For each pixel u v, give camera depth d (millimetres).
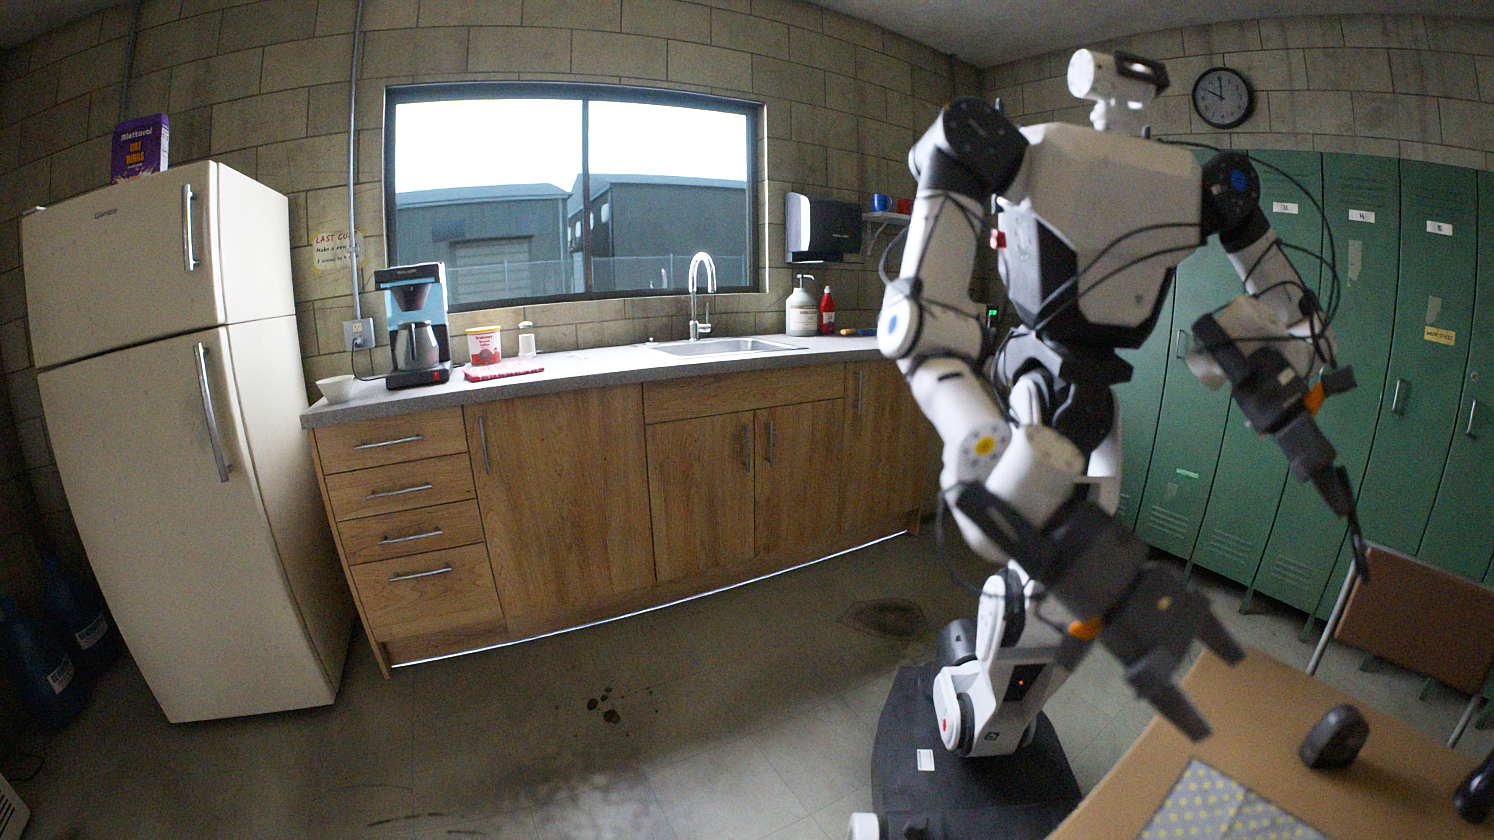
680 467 1733
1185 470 1719
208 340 871
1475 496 621
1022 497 406
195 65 982
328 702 1208
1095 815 330
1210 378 506
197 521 935
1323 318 472
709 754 1252
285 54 1162
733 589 2034
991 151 551
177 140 1045
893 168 2502
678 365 1593
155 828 630
